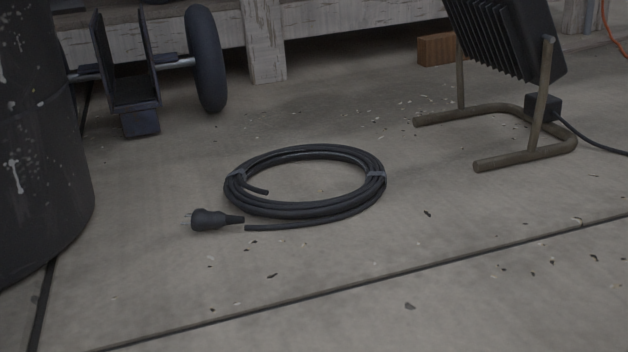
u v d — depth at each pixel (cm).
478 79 131.4
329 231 76.2
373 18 146.3
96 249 76.4
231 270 69.7
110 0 151.5
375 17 146.3
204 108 120.2
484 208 78.6
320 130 109.8
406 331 57.7
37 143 68.6
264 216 79.9
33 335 62.8
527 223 74.3
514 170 88.3
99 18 113.5
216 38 110.7
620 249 67.5
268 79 140.4
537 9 79.7
